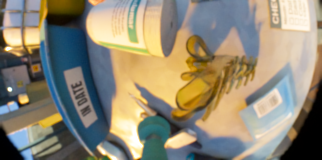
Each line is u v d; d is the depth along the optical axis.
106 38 0.075
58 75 0.112
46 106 0.313
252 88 0.066
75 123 0.113
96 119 0.159
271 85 0.054
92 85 0.174
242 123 0.068
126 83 0.138
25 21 0.394
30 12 0.425
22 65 0.949
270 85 0.055
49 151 0.715
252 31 0.065
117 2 0.067
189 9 0.091
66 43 0.133
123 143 0.180
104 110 0.183
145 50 0.065
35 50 0.756
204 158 0.078
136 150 0.161
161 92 0.114
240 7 0.068
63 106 0.101
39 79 1.317
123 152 0.173
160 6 0.051
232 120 0.075
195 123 0.096
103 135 0.159
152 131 0.059
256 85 0.064
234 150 0.067
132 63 0.128
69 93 0.123
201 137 0.093
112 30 0.067
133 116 0.142
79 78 0.149
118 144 0.195
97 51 0.162
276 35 0.052
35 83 0.587
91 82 0.173
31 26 0.437
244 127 0.066
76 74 0.144
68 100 0.117
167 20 0.063
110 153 0.159
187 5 0.092
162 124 0.071
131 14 0.057
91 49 0.172
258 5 0.059
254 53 0.065
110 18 0.066
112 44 0.078
